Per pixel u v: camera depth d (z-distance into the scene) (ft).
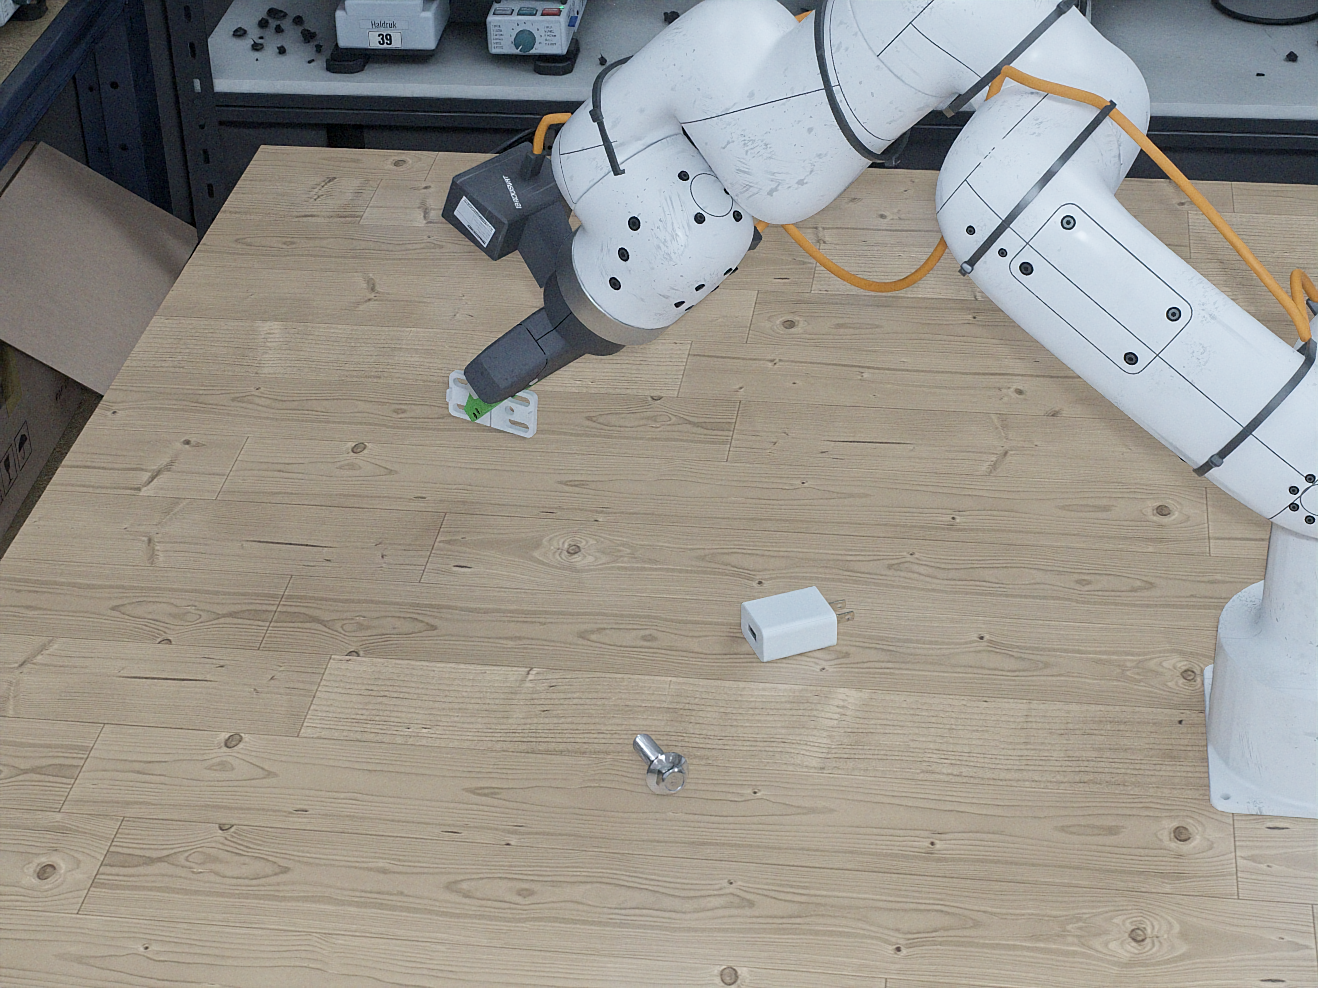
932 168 11.382
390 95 8.869
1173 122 8.569
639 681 5.046
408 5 8.828
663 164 4.698
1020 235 4.024
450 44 9.111
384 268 6.518
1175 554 5.362
